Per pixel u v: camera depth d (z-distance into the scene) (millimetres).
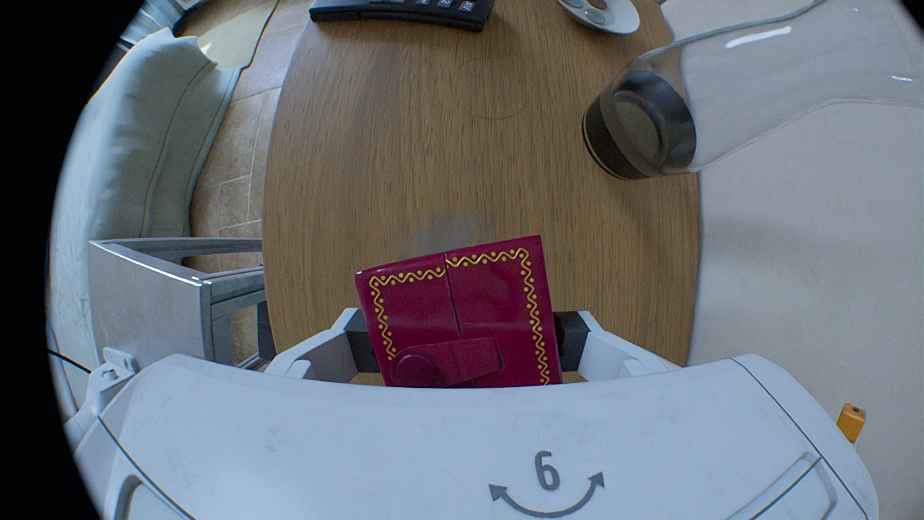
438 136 169
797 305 160
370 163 158
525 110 183
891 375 60
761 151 172
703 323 277
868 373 83
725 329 245
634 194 224
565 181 203
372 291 68
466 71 163
